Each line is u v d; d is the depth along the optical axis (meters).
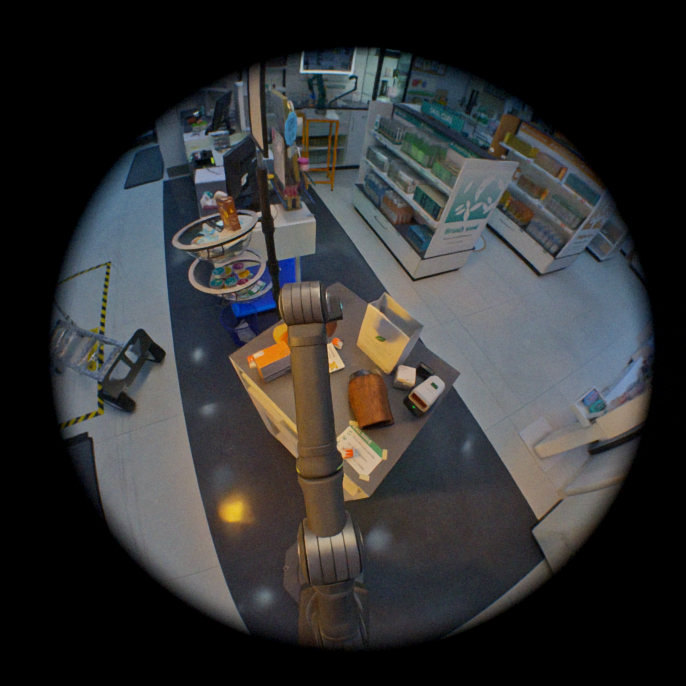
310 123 3.210
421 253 2.526
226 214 0.972
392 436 0.871
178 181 3.363
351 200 3.518
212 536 1.402
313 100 3.271
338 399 0.915
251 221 1.392
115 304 2.153
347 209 3.377
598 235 3.815
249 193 1.547
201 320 2.184
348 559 0.359
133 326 2.062
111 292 2.216
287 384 0.920
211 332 2.135
